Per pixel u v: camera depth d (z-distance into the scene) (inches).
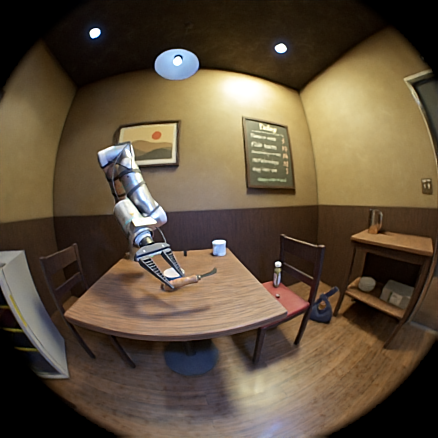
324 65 36.29
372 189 35.15
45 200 30.52
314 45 26.17
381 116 23.13
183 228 50.84
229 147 54.47
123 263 29.26
